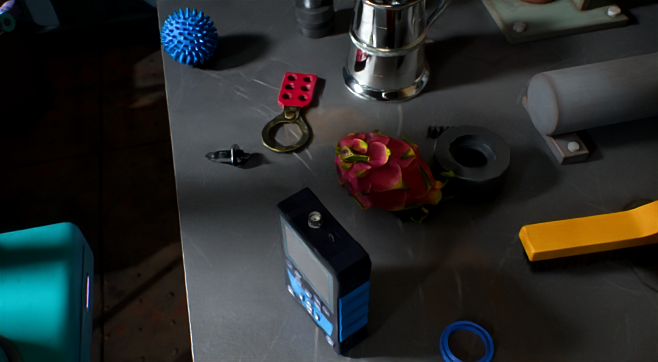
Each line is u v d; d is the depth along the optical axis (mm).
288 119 722
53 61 2200
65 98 2079
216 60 800
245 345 554
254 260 609
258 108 743
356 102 747
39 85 1977
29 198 1815
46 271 677
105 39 2212
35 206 1796
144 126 1991
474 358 543
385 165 578
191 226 636
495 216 638
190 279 597
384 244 618
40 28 2158
